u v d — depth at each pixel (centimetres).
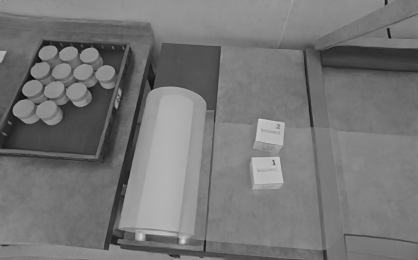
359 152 71.2
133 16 92.2
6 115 76.8
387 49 83.0
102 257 132.4
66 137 78.1
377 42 78.7
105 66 83.8
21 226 68.1
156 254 132.9
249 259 61.1
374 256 59.2
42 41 89.5
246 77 82.1
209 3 85.2
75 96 79.0
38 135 78.4
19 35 96.7
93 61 85.3
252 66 83.9
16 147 76.8
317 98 77.2
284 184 67.5
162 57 87.2
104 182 72.9
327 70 83.1
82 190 72.0
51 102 78.1
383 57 81.6
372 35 91.2
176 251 61.9
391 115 76.1
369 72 82.8
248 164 69.8
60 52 86.5
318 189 67.1
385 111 76.7
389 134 73.5
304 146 72.0
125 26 93.2
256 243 61.5
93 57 85.5
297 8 84.2
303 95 79.1
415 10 38.9
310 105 77.3
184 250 62.0
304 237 62.0
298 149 71.6
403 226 63.1
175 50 88.5
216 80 83.1
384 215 64.1
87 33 97.1
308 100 79.4
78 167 74.8
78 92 79.7
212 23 92.2
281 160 70.3
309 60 83.4
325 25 89.1
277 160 64.8
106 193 71.6
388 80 81.4
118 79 82.1
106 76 82.2
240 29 93.6
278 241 61.7
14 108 77.3
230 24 92.0
